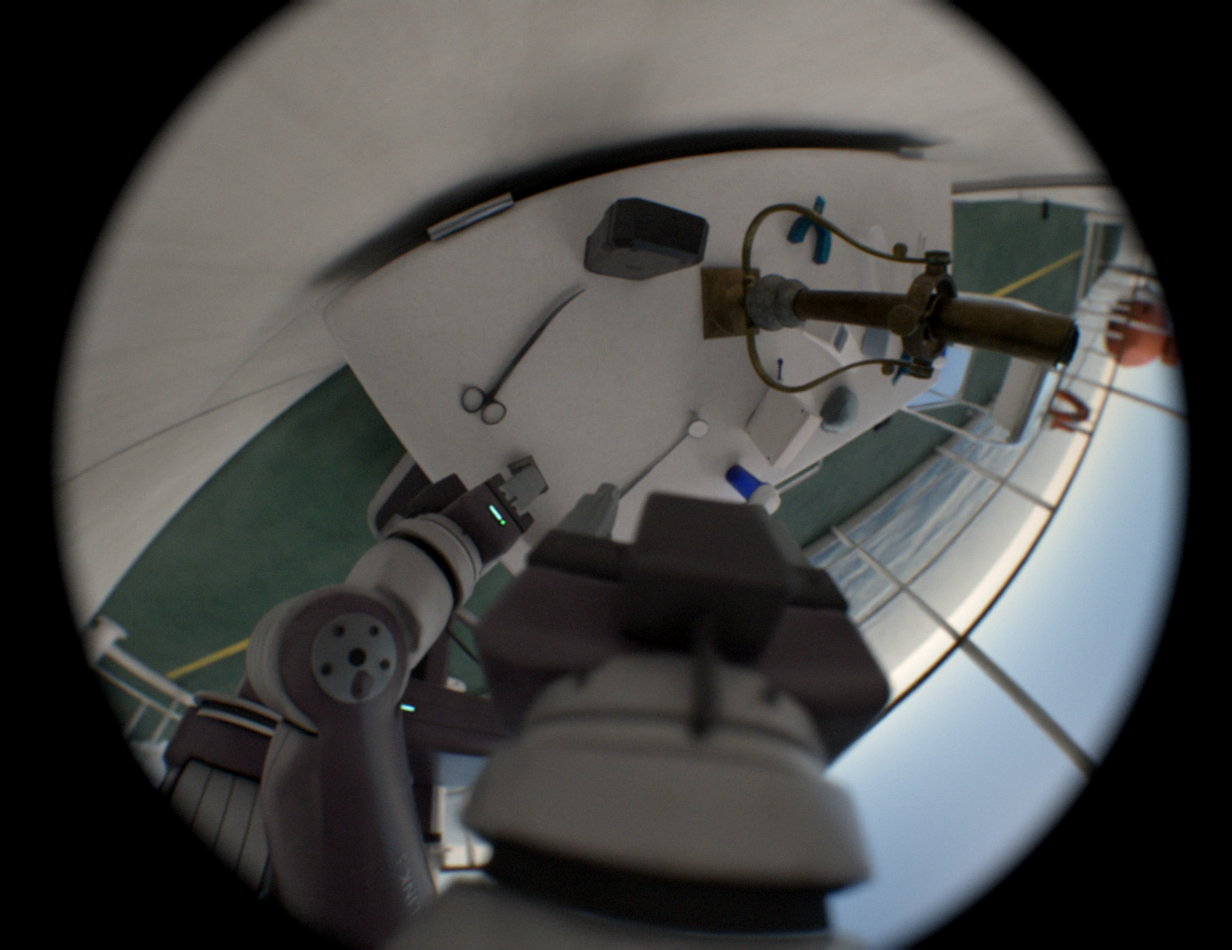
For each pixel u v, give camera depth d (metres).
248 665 0.069
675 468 0.392
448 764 0.247
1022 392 0.496
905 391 0.475
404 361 0.244
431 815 0.263
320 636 0.077
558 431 0.324
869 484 1.721
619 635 0.056
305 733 0.062
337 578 0.960
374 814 0.057
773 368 0.362
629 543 0.093
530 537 0.380
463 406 0.279
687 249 0.155
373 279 0.203
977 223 0.981
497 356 0.269
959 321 0.100
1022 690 0.583
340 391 0.693
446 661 0.515
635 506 0.404
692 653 0.052
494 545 0.180
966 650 0.861
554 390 0.301
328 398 0.688
